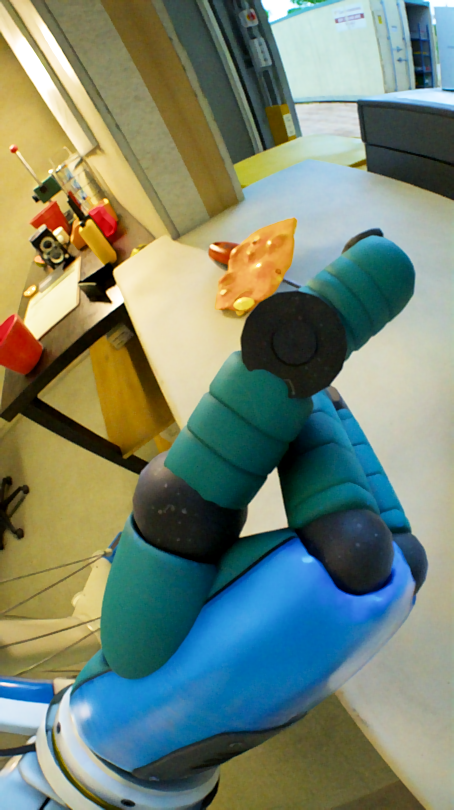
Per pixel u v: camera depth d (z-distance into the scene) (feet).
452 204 0.686
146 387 2.957
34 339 1.627
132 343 3.425
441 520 0.358
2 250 4.002
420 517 0.373
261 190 1.072
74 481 4.906
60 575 4.005
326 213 0.830
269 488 0.477
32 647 1.513
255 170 2.069
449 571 0.318
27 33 0.489
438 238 0.629
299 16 9.972
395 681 0.263
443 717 0.202
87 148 1.586
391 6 6.427
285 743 1.973
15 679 0.625
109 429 2.853
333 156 1.827
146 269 1.007
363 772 1.473
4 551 4.665
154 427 2.663
